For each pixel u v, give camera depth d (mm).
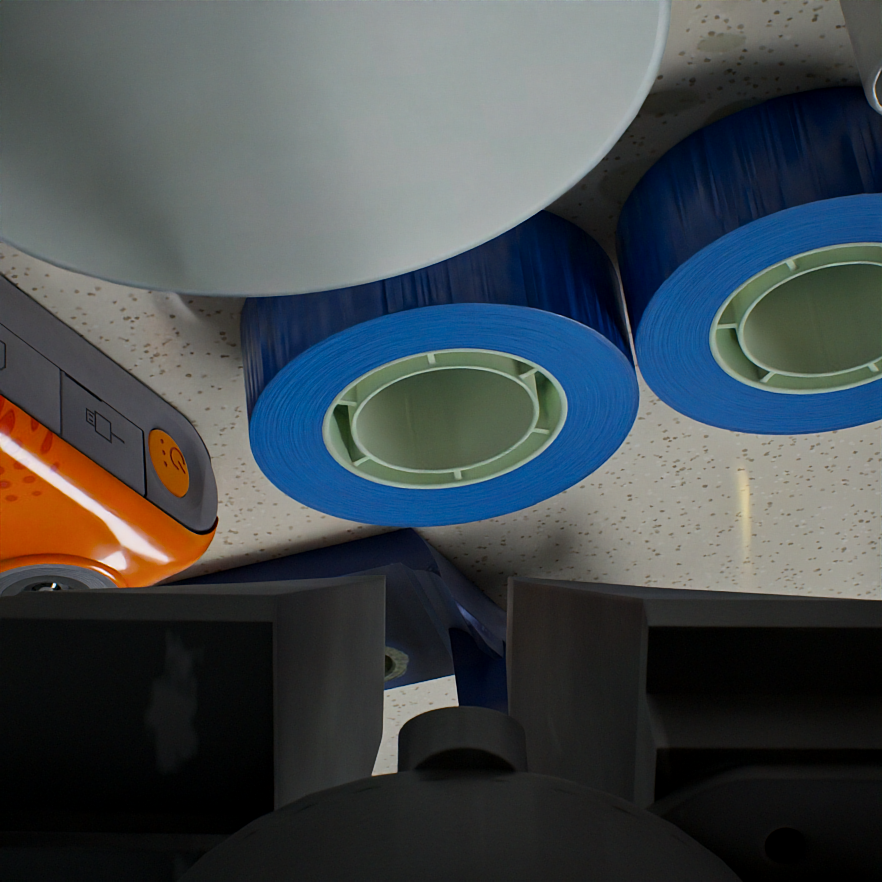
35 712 213
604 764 234
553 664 256
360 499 394
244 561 441
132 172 266
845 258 357
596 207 372
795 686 213
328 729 246
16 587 385
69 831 213
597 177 366
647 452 427
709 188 354
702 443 427
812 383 383
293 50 257
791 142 351
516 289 359
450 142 267
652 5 251
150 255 275
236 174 269
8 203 265
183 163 267
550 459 390
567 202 370
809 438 429
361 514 397
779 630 211
